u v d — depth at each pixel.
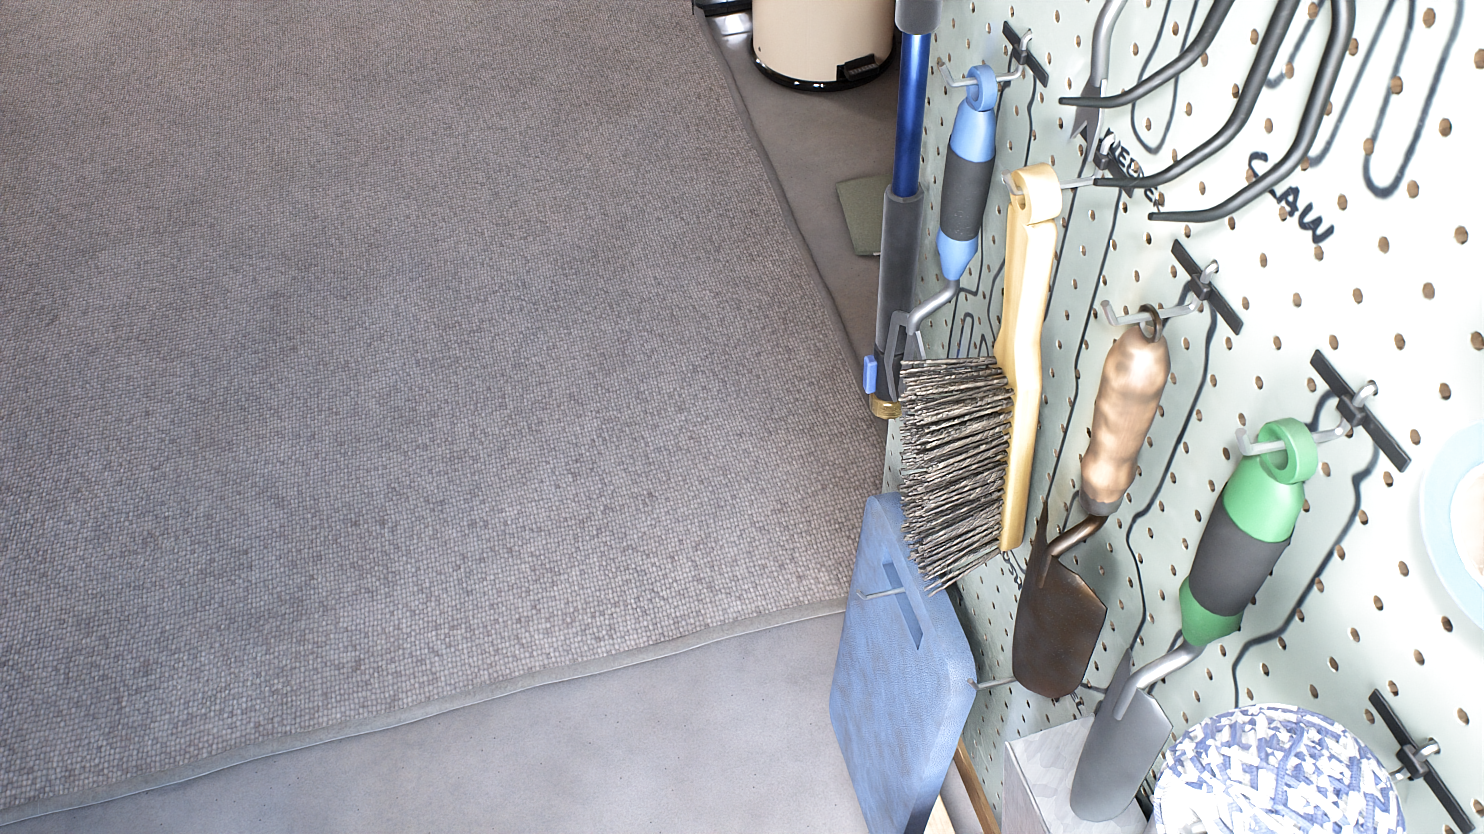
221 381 2.256
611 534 1.993
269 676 1.837
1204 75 0.510
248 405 2.213
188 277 2.454
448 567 1.959
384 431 2.160
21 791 1.729
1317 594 0.513
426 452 2.124
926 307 0.806
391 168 2.679
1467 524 0.350
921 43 0.760
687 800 1.691
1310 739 0.461
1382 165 0.419
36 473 2.120
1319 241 0.460
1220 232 0.524
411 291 2.407
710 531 1.991
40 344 2.336
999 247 0.771
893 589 1.040
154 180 2.673
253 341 2.325
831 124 2.751
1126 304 0.621
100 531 2.031
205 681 1.835
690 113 2.785
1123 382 0.567
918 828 1.191
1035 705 0.899
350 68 2.951
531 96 2.850
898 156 0.832
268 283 2.435
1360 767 0.454
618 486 2.060
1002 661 0.953
